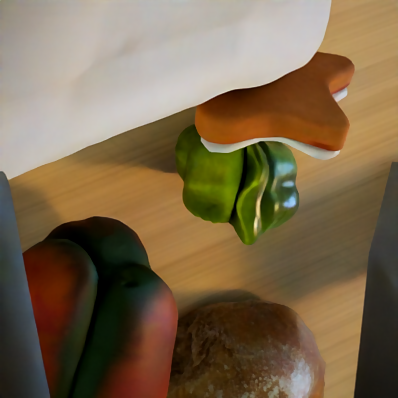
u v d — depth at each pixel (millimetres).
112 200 310
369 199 376
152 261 340
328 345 438
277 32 154
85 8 102
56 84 107
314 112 169
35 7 96
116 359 265
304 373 355
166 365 282
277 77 165
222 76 147
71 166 292
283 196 286
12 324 77
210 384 343
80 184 299
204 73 142
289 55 161
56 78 105
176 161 296
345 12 303
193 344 354
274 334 355
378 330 54
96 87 120
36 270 259
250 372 344
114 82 123
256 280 377
